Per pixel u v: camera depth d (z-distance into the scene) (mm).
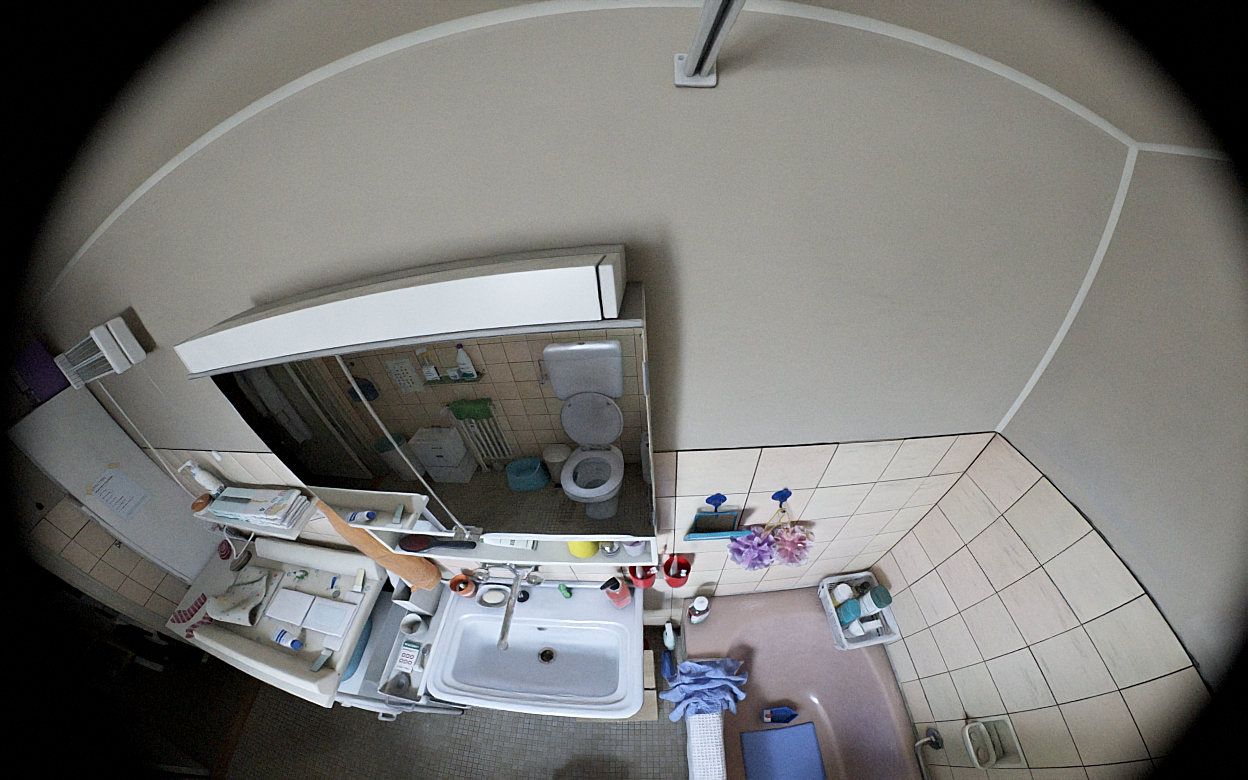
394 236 332
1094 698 228
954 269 365
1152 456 258
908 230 336
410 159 273
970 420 565
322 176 265
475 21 177
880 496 722
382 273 362
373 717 985
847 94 236
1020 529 503
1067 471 415
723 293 404
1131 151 180
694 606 950
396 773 784
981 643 529
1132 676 186
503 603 940
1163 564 210
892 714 688
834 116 255
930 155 269
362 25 133
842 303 410
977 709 463
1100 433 352
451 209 319
